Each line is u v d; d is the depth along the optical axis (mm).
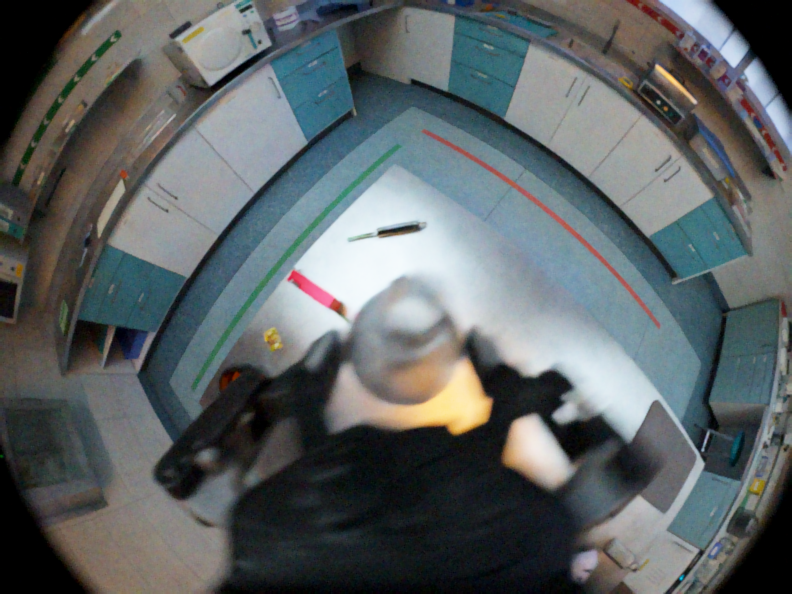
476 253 516
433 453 55
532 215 1496
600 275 1398
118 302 905
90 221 684
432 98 1758
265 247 1528
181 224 1120
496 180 1556
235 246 1546
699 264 988
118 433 758
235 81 776
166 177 845
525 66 1026
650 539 298
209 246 1433
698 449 998
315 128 1513
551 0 665
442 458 53
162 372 1386
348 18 873
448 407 459
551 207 1505
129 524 376
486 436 52
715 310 1261
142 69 467
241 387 74
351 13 878
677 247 1114
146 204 820
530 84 1129
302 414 59
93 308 722
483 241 520
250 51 721
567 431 65
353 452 55
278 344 484
